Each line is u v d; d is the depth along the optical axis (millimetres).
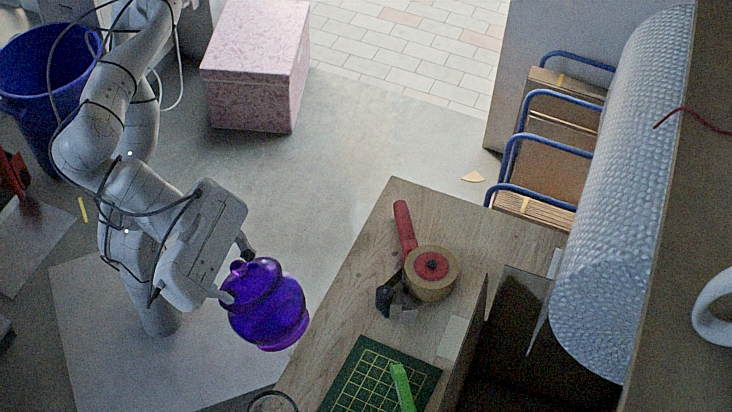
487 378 1366
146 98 1203
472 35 3354
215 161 2824
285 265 2527
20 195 2634
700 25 721
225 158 2835
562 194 2427
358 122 2972
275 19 2885
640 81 956
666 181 790
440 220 1620
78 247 2551
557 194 2435
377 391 1356
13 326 2335
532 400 1345
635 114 909
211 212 1076
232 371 1463
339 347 1417
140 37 1072
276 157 2843
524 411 1331
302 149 2872
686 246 538
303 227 2632
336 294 1494
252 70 2687
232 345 1500
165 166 2804
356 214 2674
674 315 499
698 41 703
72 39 2658
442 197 1661
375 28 3368
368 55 3242
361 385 1363
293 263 2533
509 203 2207
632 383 465
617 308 802
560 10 2308
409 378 1374
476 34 3360
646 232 750
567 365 1234
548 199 1916
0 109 2402
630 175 828
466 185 2772
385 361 1396
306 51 3069
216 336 1513
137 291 1367
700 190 574
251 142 2891
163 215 997
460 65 3214
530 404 1340
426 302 1486
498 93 2672
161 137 2902
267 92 2765
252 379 1453
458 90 3109
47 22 2739
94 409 1396
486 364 1330
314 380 1371
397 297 1489
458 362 1043
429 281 1453
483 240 1587
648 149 841
